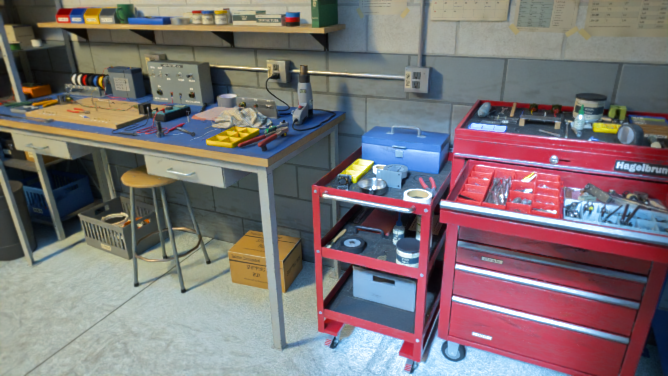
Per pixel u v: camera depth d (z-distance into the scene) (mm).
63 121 2177
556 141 1426
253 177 2646
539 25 1761
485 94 1940
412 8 1935
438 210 2156
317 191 1724
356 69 2141
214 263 2714
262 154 1692
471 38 1881
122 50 2709
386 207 1581
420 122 2104
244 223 2812
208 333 2166
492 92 1926
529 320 1696
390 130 2050
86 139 2090
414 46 1989
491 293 1719
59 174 3280
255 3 2233
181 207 2999
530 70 1833
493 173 1494
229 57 2413
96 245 2890
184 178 1927
